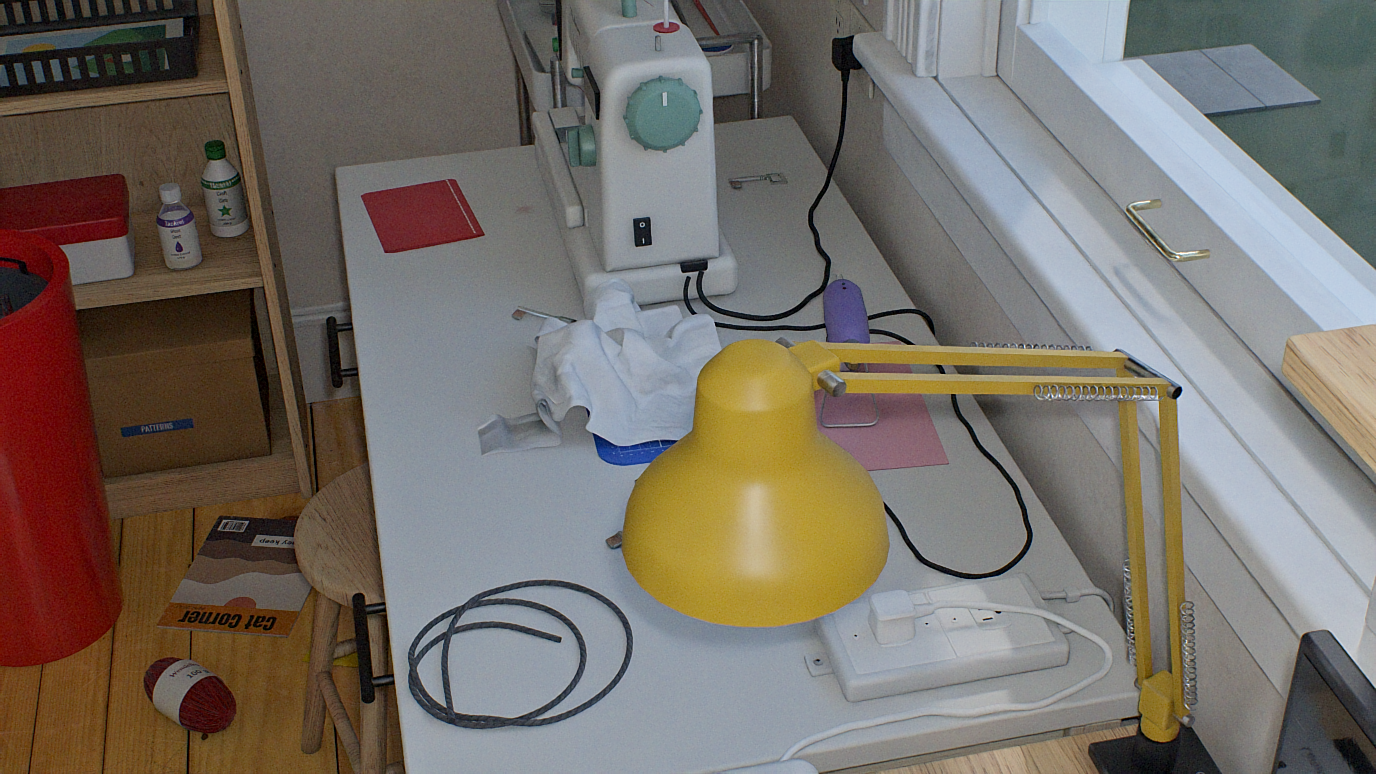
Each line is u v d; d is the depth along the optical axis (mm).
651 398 1752
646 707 1400
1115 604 1551
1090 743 1362
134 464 2828
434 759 1358
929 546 1562
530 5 2610
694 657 1448
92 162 2804
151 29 2654
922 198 1867
